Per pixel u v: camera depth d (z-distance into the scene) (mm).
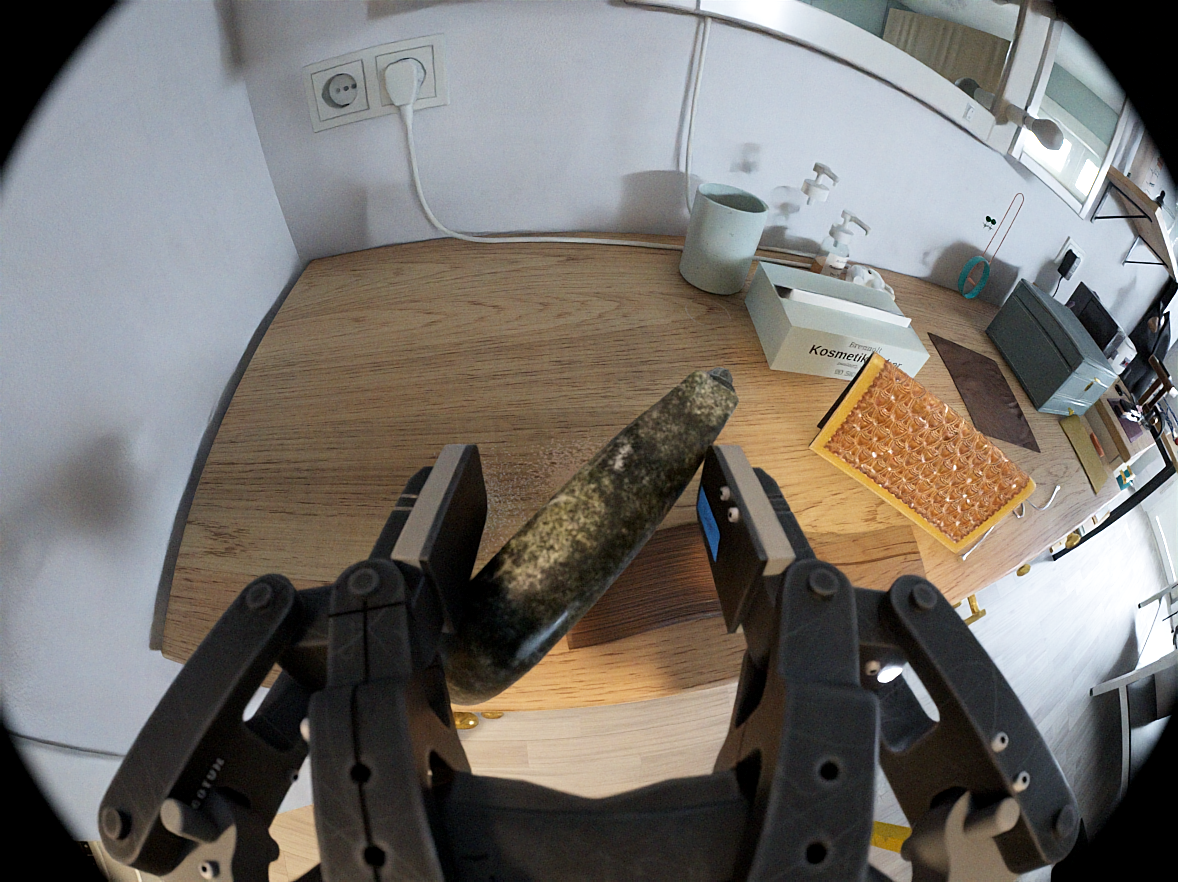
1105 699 509
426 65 257
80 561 114
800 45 248
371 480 252
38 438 87
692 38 259
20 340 65
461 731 740
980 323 459
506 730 752
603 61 282
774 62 271
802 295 306
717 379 107
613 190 409
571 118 334
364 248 425
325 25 193
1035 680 697
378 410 284
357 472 254
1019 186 314
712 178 398
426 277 382
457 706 181
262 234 325
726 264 355
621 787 688
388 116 299
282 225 360
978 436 187
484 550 232
